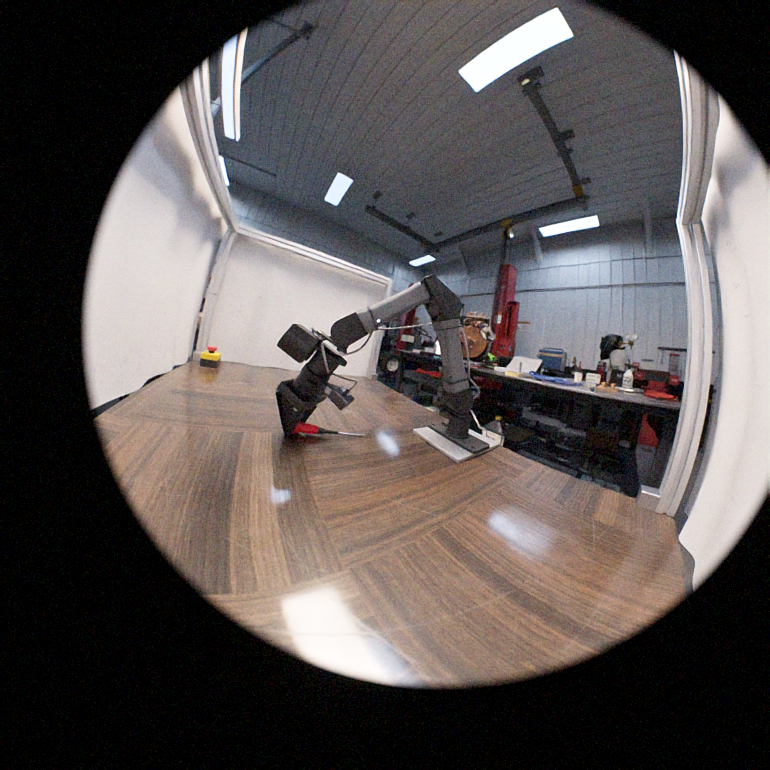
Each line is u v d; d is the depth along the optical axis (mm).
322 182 3870
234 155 2720
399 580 140
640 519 221
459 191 3801
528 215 3249
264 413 424
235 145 2472
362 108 2162
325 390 383
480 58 1211
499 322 3447
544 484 362
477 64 1280
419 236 5138
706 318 245
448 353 513
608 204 3106
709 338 237
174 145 172
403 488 305
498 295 3417
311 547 151
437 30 1097
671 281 2703
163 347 361
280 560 119
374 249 6684
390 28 1064
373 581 132
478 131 2426
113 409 135
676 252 2658
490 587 140
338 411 582
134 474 89
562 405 3689
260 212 4195
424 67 1562
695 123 110
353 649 58
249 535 129
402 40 1218
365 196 4327
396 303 446
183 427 232
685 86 83
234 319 744
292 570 114
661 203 2537
